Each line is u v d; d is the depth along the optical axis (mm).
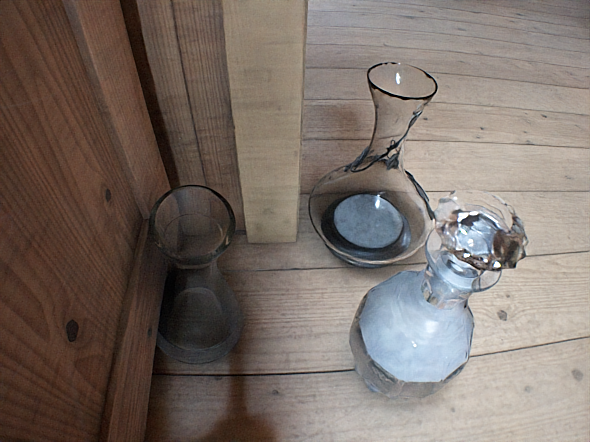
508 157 681
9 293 143
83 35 197
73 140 205
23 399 145
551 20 1329
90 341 217
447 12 1240
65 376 182
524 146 708
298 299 476
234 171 445
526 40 1128
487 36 1108
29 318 156
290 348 433
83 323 210
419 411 384
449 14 1226
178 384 399
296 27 297
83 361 205
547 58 1039
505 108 802
